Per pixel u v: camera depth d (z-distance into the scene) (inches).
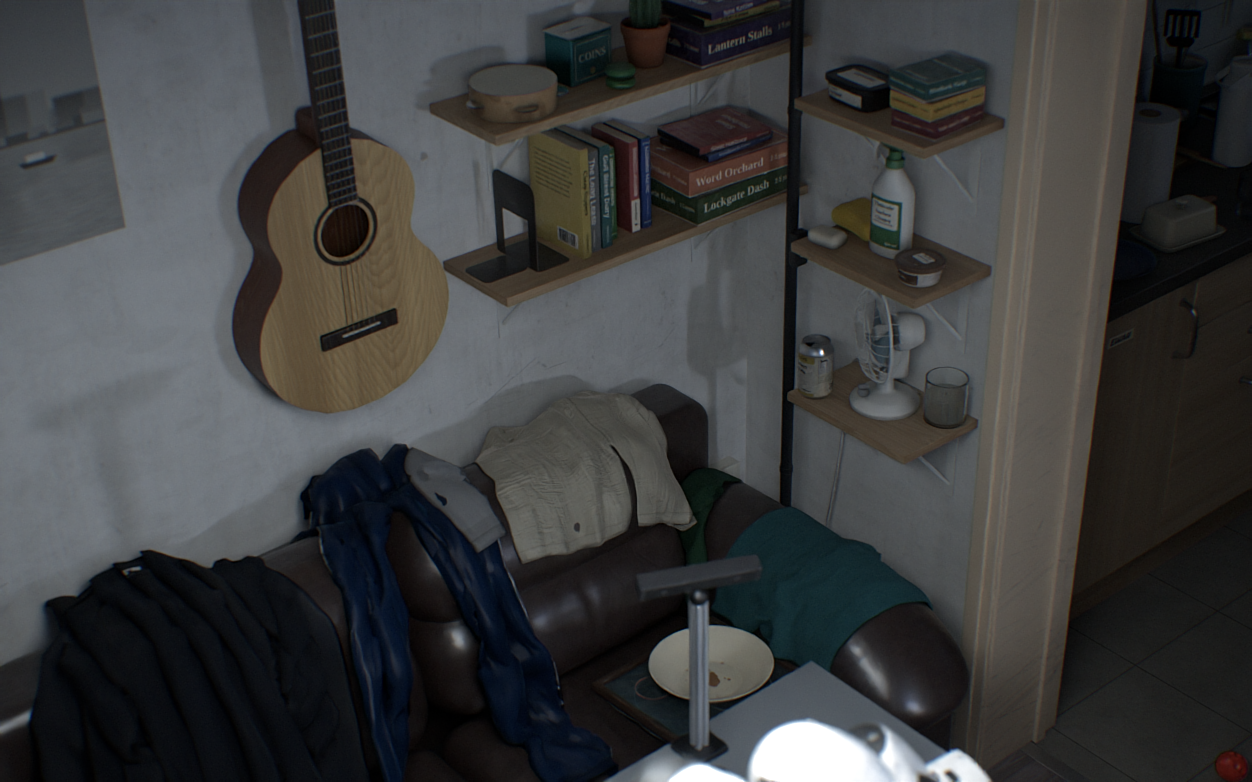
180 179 111.95
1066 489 137.39
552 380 139.31
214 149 112.63
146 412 117.10
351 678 119.01
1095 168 123.63
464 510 123.08
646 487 130.64
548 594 127.03
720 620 136.41
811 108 123.64
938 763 78.05
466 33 121.28
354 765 118.26
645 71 125.65
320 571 118.34
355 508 122.31
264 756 110.43
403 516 124.03
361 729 118.81
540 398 139.26
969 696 143.88
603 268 127.00
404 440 132.14
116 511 118.66
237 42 110.70
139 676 109.54
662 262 141.84
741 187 132.72
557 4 125.18
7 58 100.42
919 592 129.57
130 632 111.78
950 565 141.18
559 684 126.56
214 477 122.60
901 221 125.74
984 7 118.66
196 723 109.28
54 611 115.77
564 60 122.58
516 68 121.47
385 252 119.12
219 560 117.77
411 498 123.72
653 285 142.22
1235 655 159.68
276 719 112.06
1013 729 148.08
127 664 109.72
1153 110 151.27
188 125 110.82
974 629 140.48
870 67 128.98
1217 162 163.33
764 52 128.63
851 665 125.25
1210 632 162.55
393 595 118.92
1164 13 171.02
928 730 128.80
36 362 110.65
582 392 137.14
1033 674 146.53
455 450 135.76
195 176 112.53
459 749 126.10
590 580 128.86
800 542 131.85
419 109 121.30
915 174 129.16
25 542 115.21
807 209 139.87
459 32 120.88
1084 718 153.08
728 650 129.97
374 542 120.08
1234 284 154.14
